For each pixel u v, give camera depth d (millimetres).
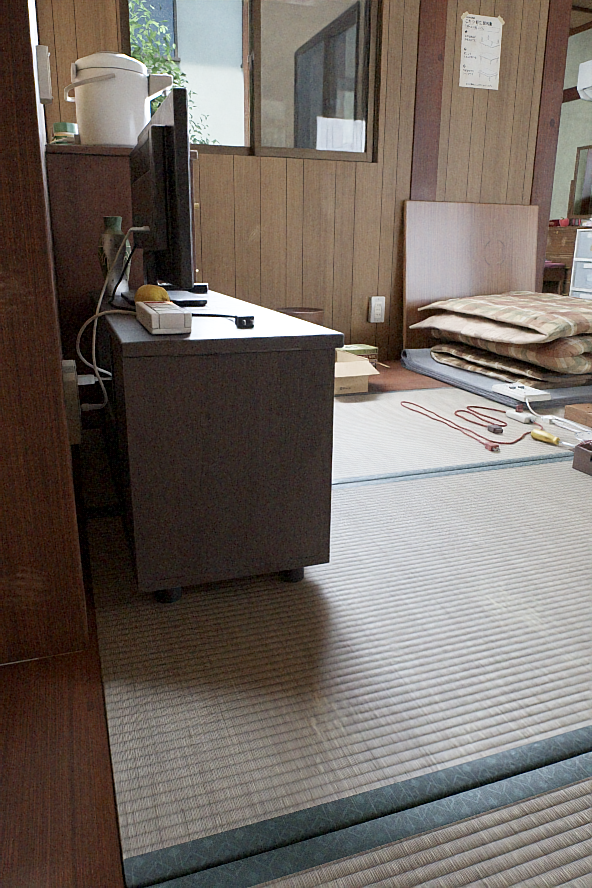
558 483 1552
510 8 2885
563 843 609
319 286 2960
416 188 2973
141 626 957
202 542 976
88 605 1010
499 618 986
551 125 3110
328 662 879
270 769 697
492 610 1008
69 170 1746
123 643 916
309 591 1060
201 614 990
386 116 2839
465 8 2817
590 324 2250
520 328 2397
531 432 1906
